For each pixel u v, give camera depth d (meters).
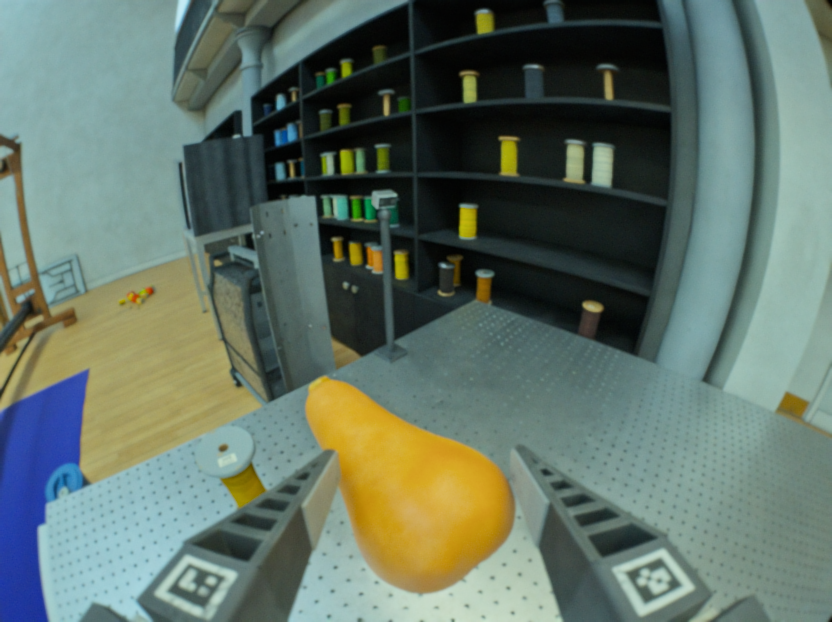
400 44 1.487
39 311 2.315
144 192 4.463
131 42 2.919
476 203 1.575
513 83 1.178
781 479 0.246
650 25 0.476
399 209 1.980
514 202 1.422
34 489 0.748
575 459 0.456
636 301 1.140
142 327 2.685
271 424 0.557
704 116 0.537
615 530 0.054
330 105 1.936
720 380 0.722
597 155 0.874
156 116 4.066
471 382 0.670
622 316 1.207
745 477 0.301
